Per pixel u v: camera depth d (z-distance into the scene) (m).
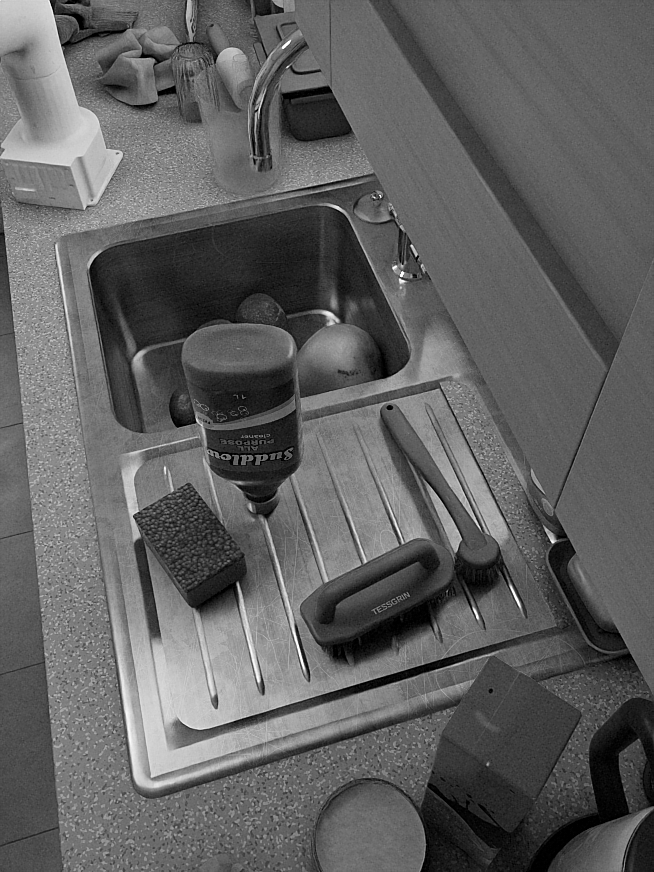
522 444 0.285
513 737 0.531
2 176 1.266
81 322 1.078
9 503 1.996
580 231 0.229
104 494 0.920
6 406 2.173
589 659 0.796
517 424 0.285
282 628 0.830
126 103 1.374
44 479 0.938
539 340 0.252
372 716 0.769
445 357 1.028
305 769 0.746
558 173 0.233
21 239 1.180
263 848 0.710
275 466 0.810
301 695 0.790
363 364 1.120
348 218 1.193
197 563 0.824
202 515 0.856
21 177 1.187
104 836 0.719
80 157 1.168
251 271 1.271
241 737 0.762
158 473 0.944
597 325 0.227
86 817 0.728
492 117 0.266
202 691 0.794
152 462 0.953
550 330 0.243
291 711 0.775
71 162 1.159
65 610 0.843
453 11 0.276
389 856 0.630
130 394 1.213
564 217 0.236
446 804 0.638
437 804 0.654
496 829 0.601
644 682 0.786
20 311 1.096
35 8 1.050
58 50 1.105
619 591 0.241
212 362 0.705
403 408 0.991
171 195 1.232
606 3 0.194
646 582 0.224
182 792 0.738
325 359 1.116
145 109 1.363
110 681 0.798
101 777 0.747
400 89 0.320
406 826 0.641
